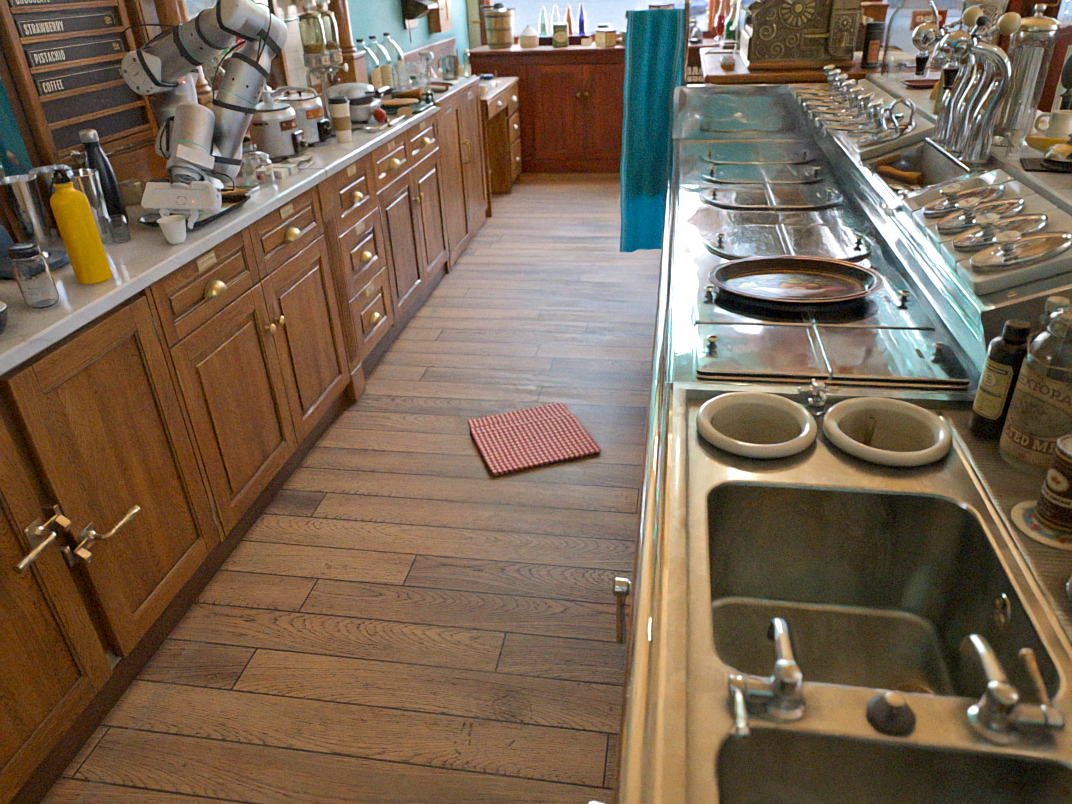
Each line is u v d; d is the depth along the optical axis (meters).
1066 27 5.425
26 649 1.558
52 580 1.606
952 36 1.753
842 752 0.821
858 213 2.363
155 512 1.936
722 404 1.389
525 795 1.624
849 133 2.420
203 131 2.067
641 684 0.846
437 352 3.529
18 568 1.457
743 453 1.254
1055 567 1.016
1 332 1.524
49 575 1.598
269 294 2.432
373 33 4.527
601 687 1.859
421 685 1.885
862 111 2.504
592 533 2.364
